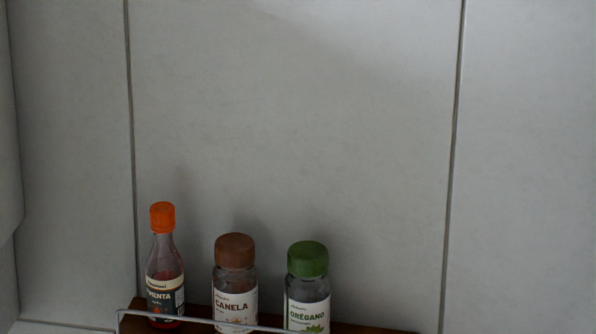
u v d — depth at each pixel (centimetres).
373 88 104.6
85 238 118.4
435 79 102.9
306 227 111.9
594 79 99.7
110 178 114.9
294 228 112.3
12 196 114.8
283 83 106.4
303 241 110.1
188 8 105.6
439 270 110.5
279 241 113.3
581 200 104.4
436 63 102.3
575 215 105.1
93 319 122.2
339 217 110.7
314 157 108.7
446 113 104.0
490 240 108.0
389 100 104.7
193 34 106.5
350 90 105.2
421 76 103.1
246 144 109.8
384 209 109.2
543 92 101.2
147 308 114.4
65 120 113.4
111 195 115.6
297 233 112.4
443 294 111.6
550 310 109.5
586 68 99.5
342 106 106.0
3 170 112.1
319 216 111.1
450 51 101.6
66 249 119.5
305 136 108.1
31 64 111.7
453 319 112.2
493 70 101.4
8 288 119.9
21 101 113.6
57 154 115.2
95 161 114.5
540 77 100.7
